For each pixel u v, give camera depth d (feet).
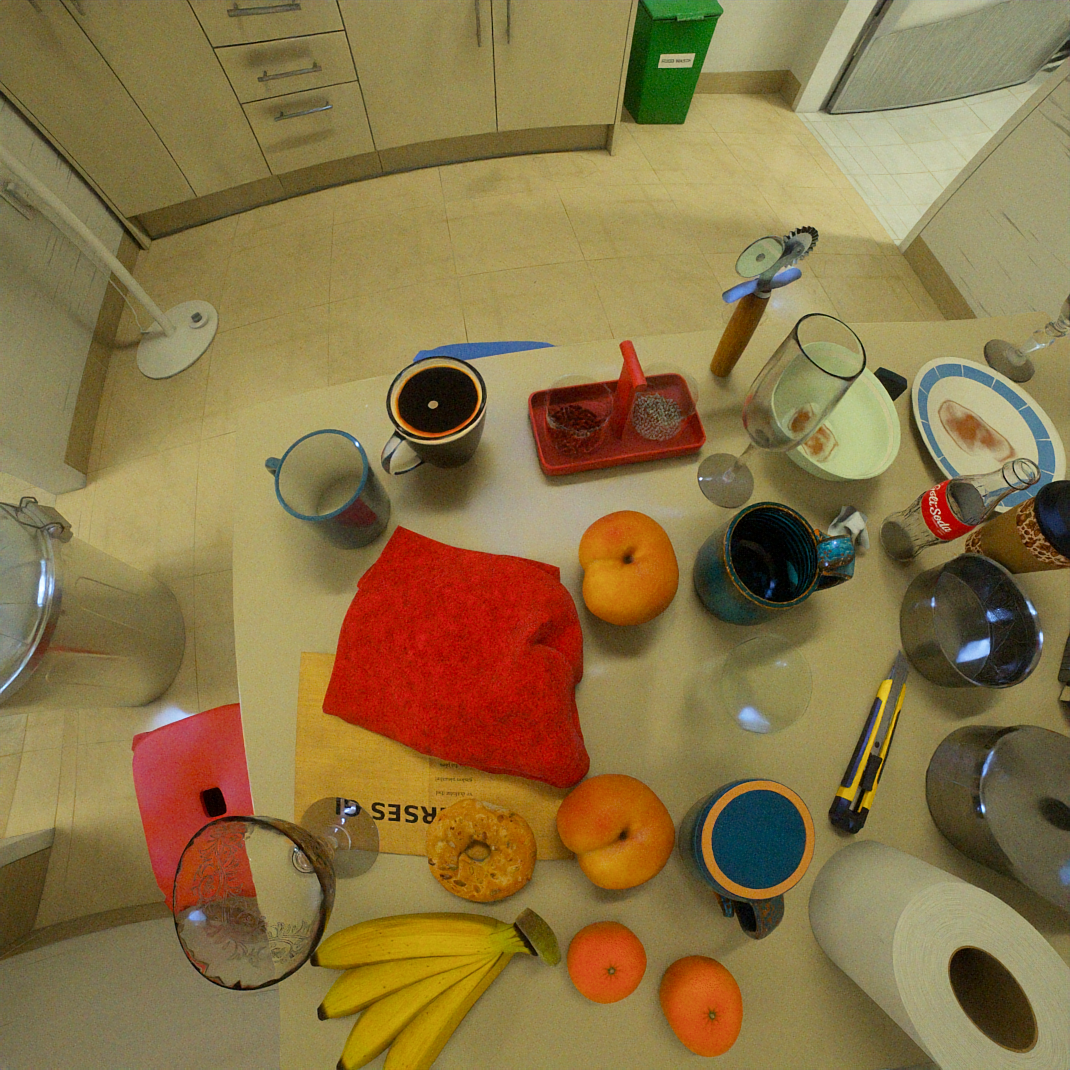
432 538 1.557
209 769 2.187
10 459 3.582
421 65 4.258
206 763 2.195
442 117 4.876
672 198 5.428
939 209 4.616
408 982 1.026
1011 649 1.304
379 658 1.358
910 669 1.391
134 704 3.457
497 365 1.755
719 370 1.688
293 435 1.681
